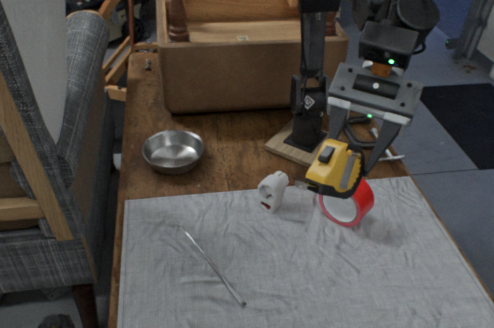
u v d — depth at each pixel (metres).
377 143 0.595
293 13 1.486
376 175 1.094
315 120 1.093
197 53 1.124
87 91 1.032
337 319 0.792
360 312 0.804
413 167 2.483
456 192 2.337
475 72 3.357
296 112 1.073
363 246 0.920
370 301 0.822
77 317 1.233
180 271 0.859
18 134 0.750
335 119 0.618
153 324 0.774
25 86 0.682
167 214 0.972
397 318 0.797
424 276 0.868
